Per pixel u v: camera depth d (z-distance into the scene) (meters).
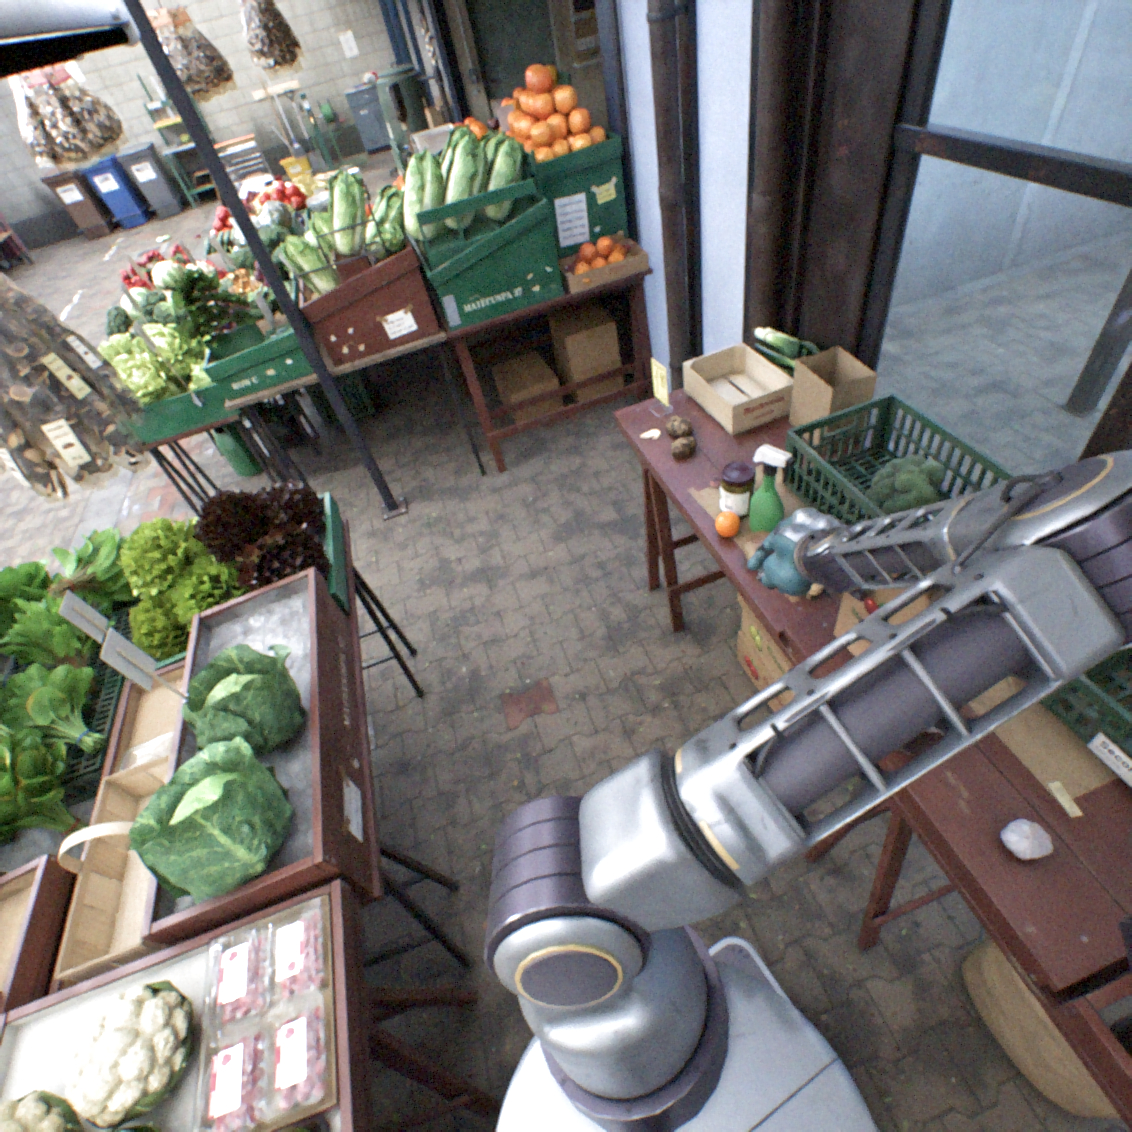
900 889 1.656
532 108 2.704
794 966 1.583
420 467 3.469
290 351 2.587
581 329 3.315
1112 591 0.367
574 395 3.623
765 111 1.549
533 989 0.446
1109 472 0.373
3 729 1.360
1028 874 0.869
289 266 2.678
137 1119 0.873
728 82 1.849
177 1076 0.857
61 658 1.572
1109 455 0.396
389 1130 1.302
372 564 2.969
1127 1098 0.720
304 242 2.375
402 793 2.116
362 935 1.822
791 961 1.591
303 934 0.954
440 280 2.554
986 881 0.873
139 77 8.701
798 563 0.933
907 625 0.400
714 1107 0.529
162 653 1.655
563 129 2.644
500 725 2.232
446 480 3.337
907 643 0.391
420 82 6.364
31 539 3.692
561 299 2.775
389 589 2.828
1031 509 0.398
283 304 2.400
